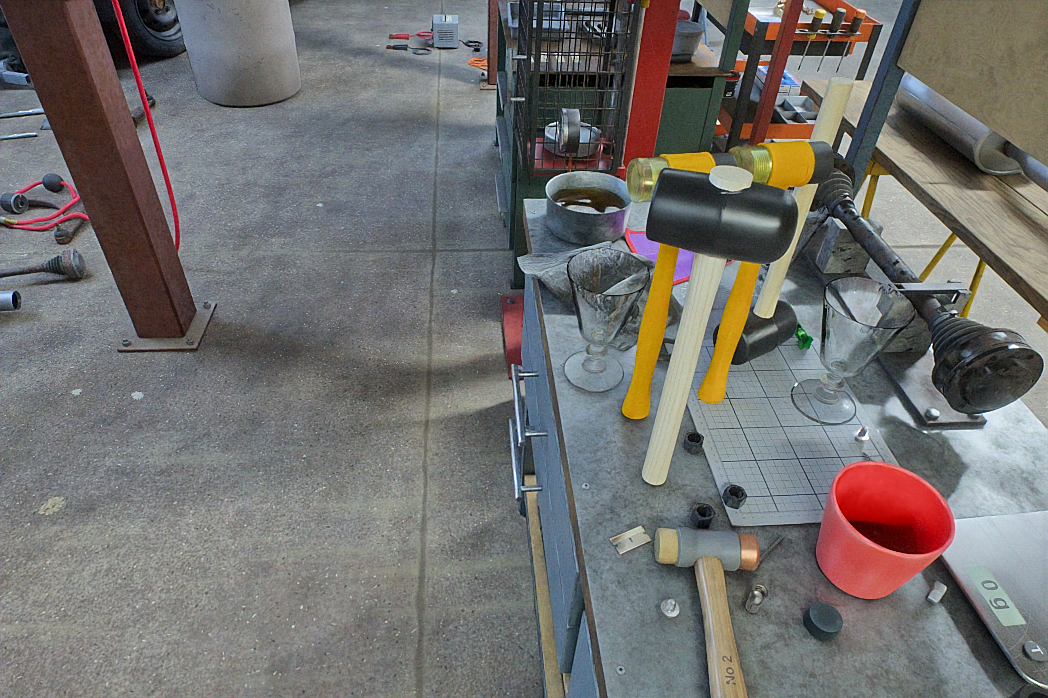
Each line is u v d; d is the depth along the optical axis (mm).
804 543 703
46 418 1983
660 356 906
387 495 1825
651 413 836
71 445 1911
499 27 3156
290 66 3805
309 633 1530
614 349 926
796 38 2397
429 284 2568
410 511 1789
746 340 853
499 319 2423
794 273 1086
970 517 736
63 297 2417
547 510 1016
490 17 3897
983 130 1614
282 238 2769
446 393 2129
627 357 914
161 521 1735
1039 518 717
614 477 758
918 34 1027
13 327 2283
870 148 1172
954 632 635
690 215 526
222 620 1544
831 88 691
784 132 2623
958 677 603
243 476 1853
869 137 1159
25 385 2081
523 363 1363
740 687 564
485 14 5361
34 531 1698
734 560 653
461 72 4336
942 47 977
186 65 4231
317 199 3023
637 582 661
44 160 3199
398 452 1940
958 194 1590
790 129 2617
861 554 606
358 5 5408
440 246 2772
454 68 4388
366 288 2532
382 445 1957
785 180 646
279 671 1464
